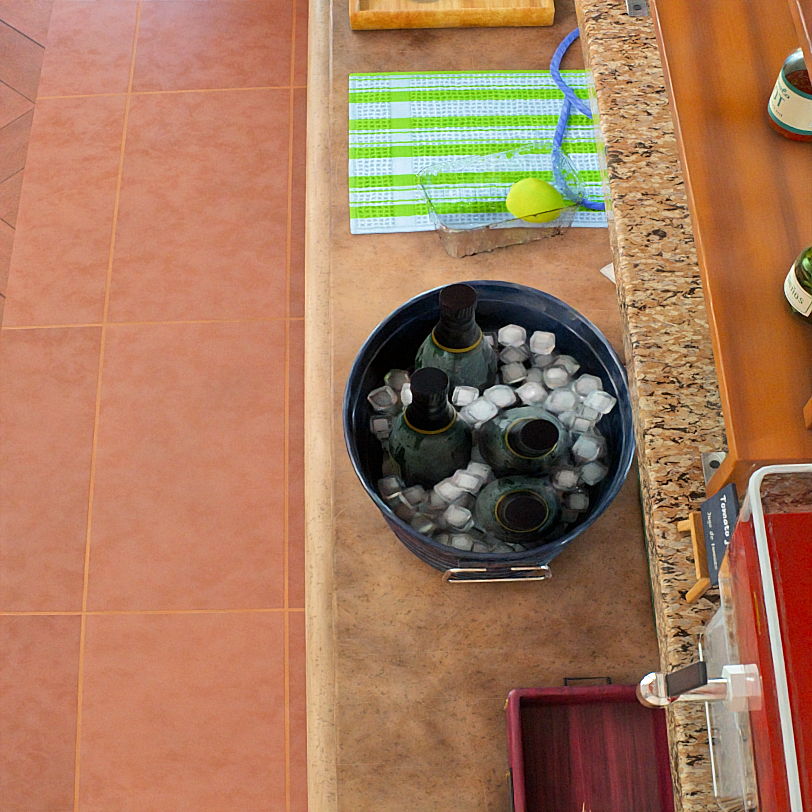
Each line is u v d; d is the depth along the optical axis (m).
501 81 1.887
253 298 2.418
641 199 1.187
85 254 2.467
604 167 1.225
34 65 2.692
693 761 0.953
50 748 2.034
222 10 2.756
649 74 1.257
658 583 1.034
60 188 2.540
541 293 1.455
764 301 0.982
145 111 2.627
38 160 2.573
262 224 2.494
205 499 2.235
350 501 1.590
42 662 2.101
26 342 2.380
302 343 2.373
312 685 1.596
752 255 1.002
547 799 1.412
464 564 1.341
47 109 2.634
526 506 1.217
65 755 2.029
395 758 1.445
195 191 2.532
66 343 2.378
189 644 2.116
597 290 1.725
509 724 1.388
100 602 2.150
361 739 1.455
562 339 1.504
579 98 1.872
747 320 0.975
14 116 2.628
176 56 2.696
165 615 2.139
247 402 2.319
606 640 1.507
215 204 2.517
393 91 1.880
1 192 2.538
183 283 2.435
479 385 1.459
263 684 2.085
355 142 1.837
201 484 2.247
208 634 2.124
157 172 2.554
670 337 1.121
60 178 2.551
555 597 1.532
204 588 2.161
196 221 2.499
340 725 1.463
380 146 1.833
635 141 1.218
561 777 1.423
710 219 1.017
